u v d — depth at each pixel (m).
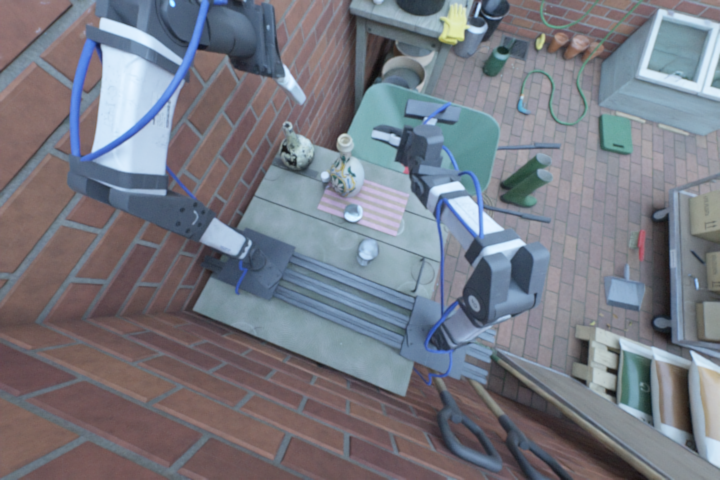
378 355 0.686
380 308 0.684
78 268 0.425
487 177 1.175
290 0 0.715
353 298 0.690
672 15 1.766
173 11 0.234
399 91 1.328
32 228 0.347
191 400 0.346
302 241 0.777
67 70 0.327
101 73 0.362
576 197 1.792
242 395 0.408
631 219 1.752
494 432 0.717
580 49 2.072
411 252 0.782
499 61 1.979
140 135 0.259
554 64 2.181
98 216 0.424
